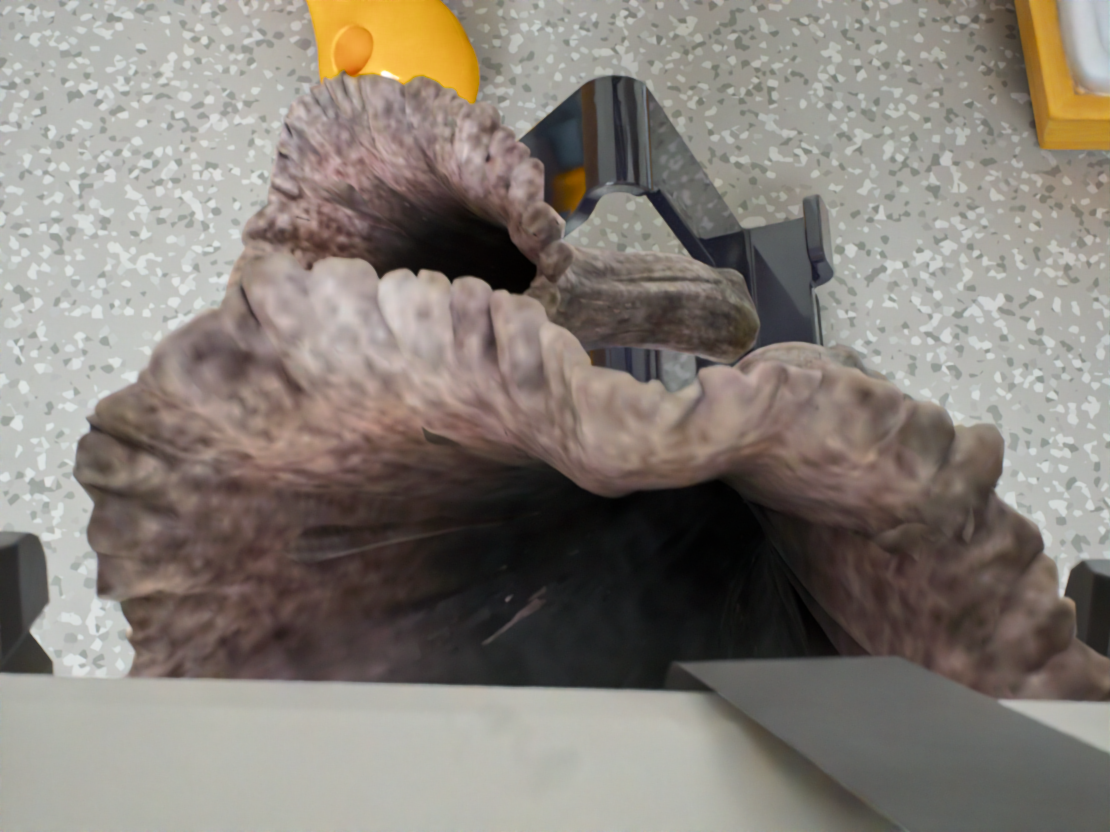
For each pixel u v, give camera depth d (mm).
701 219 385
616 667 151
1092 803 50
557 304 147
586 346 169
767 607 148
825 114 469
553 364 109
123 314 433
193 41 465
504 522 144
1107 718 71
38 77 458
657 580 160
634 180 350
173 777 63
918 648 108
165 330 432
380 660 140
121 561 123
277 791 62
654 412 102
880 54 478
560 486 145
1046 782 53
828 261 402
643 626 155
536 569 150
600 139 354
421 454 126
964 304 449
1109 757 56
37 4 466
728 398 102
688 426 103
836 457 106
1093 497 431
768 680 71
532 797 62
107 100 456
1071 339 447
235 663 133
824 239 402
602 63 471
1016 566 103
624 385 102
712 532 170
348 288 117
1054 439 436
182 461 123
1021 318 449
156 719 68
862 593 116
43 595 124
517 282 170
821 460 107
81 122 453
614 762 65
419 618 142
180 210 445
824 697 67
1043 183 465
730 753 66
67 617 402
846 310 447
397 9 427
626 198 455
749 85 471
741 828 61
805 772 65
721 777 64
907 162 465
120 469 121
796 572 131
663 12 479
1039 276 454
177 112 456
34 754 65
